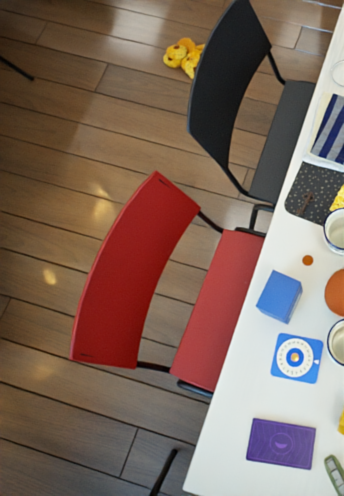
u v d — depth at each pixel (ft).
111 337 3.201
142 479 4.934
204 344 3.956
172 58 6.491
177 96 6.479
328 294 3.108
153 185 3.294
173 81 6.559
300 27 6.854
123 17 6.930
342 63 3.758
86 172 6.106
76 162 6.155
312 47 6.737
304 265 3.214
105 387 5.236
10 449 5.034
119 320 3.275
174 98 6.469
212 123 3.731
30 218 5.901
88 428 5.098
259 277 3.189
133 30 6.851
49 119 6.369
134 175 6.089
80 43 6.779
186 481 2.786
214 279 4.133
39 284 5.622
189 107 3.406
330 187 3.397
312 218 3.319
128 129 6.312
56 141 6.257
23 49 6.750
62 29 6.864
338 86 3.687
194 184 6.043
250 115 6.374
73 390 5.227
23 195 6.004
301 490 2.768
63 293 5.586
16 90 6.522
